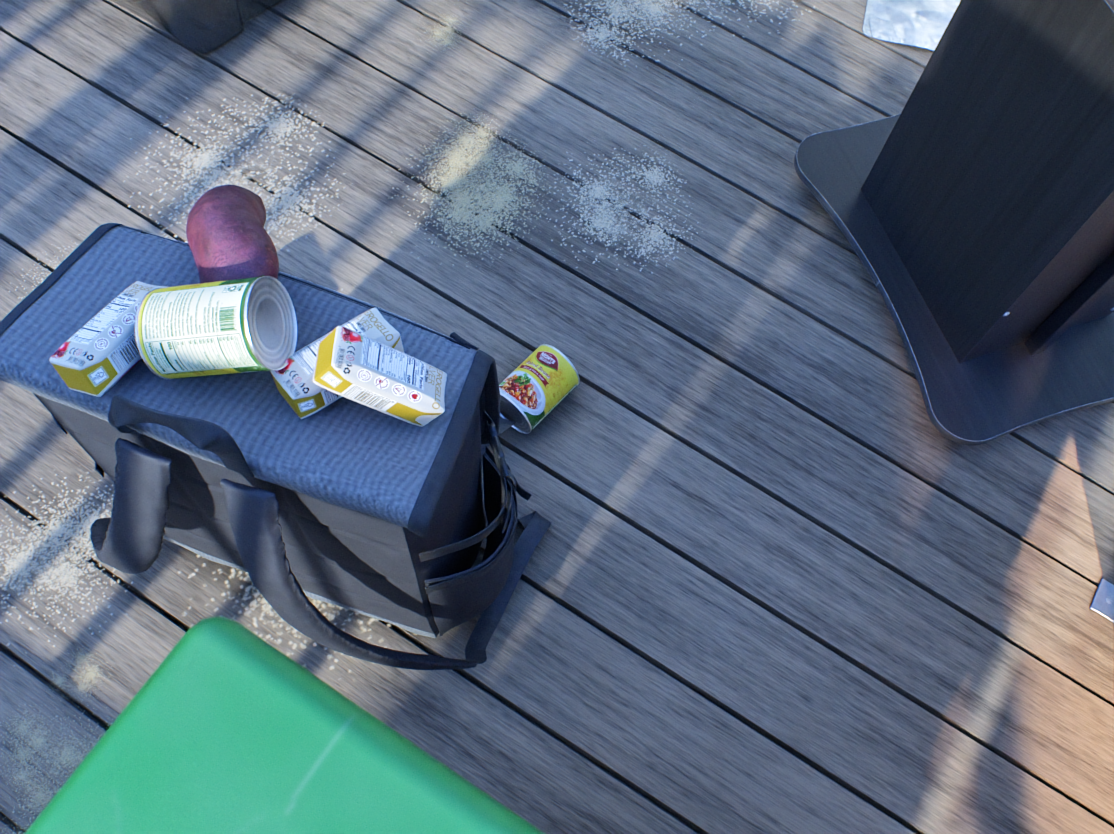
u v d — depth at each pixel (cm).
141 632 125.7
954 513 142.6
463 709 125.7
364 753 27.2
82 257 89.7
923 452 146.0
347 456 83.7
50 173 151.3
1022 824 126.3
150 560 96.7
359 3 170.5
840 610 135.4
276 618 128.0
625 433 142.8
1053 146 114.5
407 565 97.8
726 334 150.8
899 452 145.7
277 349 82.1
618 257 154.5
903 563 138.9
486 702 126.3
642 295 152.2
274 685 27.7
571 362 146.5
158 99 158.7
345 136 159.1
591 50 170.9
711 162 163.6
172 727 26.9
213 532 111.2
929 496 143.3
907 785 127.0
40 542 128.8
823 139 159.3
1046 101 113.4
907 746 128.9
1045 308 136.7
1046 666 134.9
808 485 142.3
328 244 150.7
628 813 122.6
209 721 27.1
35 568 127.4
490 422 100.5
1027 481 145.8
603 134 163.8
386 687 125.9
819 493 141.9
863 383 149.7
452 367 90.3
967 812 126.3
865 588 136.9
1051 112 113.2
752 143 166.0
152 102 158.3
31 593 126.1
